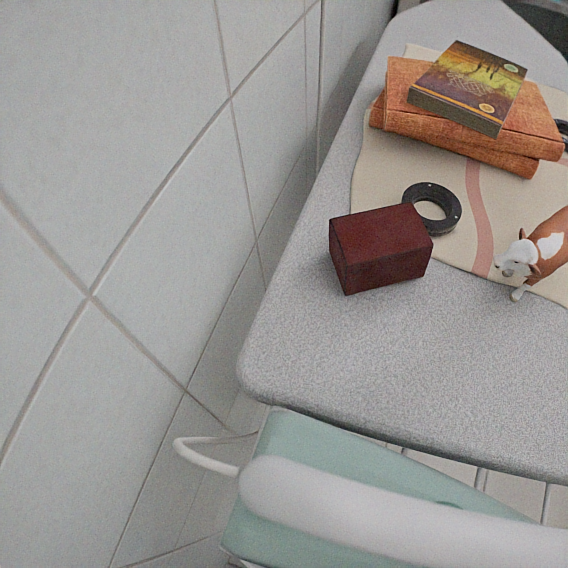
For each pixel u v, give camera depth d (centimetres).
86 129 16.6
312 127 56.9
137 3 16.3
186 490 45.3
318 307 33.3
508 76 40.0
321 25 39.1
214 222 34.1
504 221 37.7
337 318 32.7
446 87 38.0
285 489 15.7
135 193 22.0
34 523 18.5
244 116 33.3
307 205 39.5
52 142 14.8
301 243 36.8
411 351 30.9
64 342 19.2
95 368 22.5
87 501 24.0
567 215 29.1
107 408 24.7
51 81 13.6
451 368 30.0
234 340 49.2
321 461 21.6
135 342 26.5
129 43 17.1
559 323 31.6
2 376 15.2
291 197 56.8
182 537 48.1
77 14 13.3
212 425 49.3
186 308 33.3
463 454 26.7
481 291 33.6
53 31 12.5
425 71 43.1
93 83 15.9
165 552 42.6
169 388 33.9
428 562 13.5
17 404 16.4
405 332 31.8
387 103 39.1
